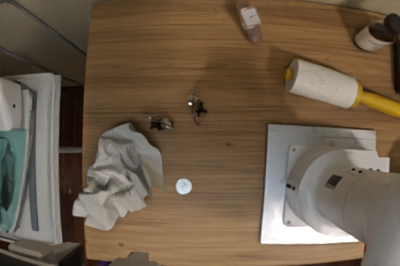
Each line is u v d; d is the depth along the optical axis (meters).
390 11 0.470
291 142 0.475
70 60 0.899
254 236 0.481
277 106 0.485
